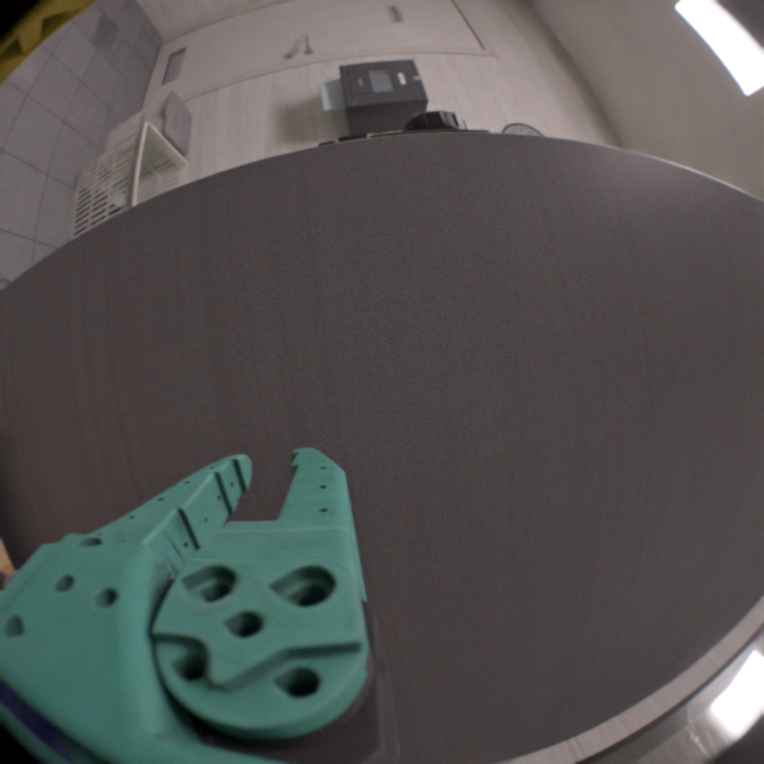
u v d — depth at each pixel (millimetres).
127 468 146
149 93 1264
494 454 147
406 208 141
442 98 1296
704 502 151
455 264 142
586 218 141
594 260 142
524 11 1233
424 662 153
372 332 144
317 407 145
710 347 145
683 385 146
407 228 141
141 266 141
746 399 147
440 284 143
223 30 1239
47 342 142
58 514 148
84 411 144
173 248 141
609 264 142
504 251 142
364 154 139
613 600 153
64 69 525
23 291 140
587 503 149
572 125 1301
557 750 157
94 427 145
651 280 143
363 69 1068
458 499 148
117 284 141
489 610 151
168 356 143
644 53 717
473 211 141
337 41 1266
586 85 1279
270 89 1284
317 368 144
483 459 147
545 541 149
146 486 147
